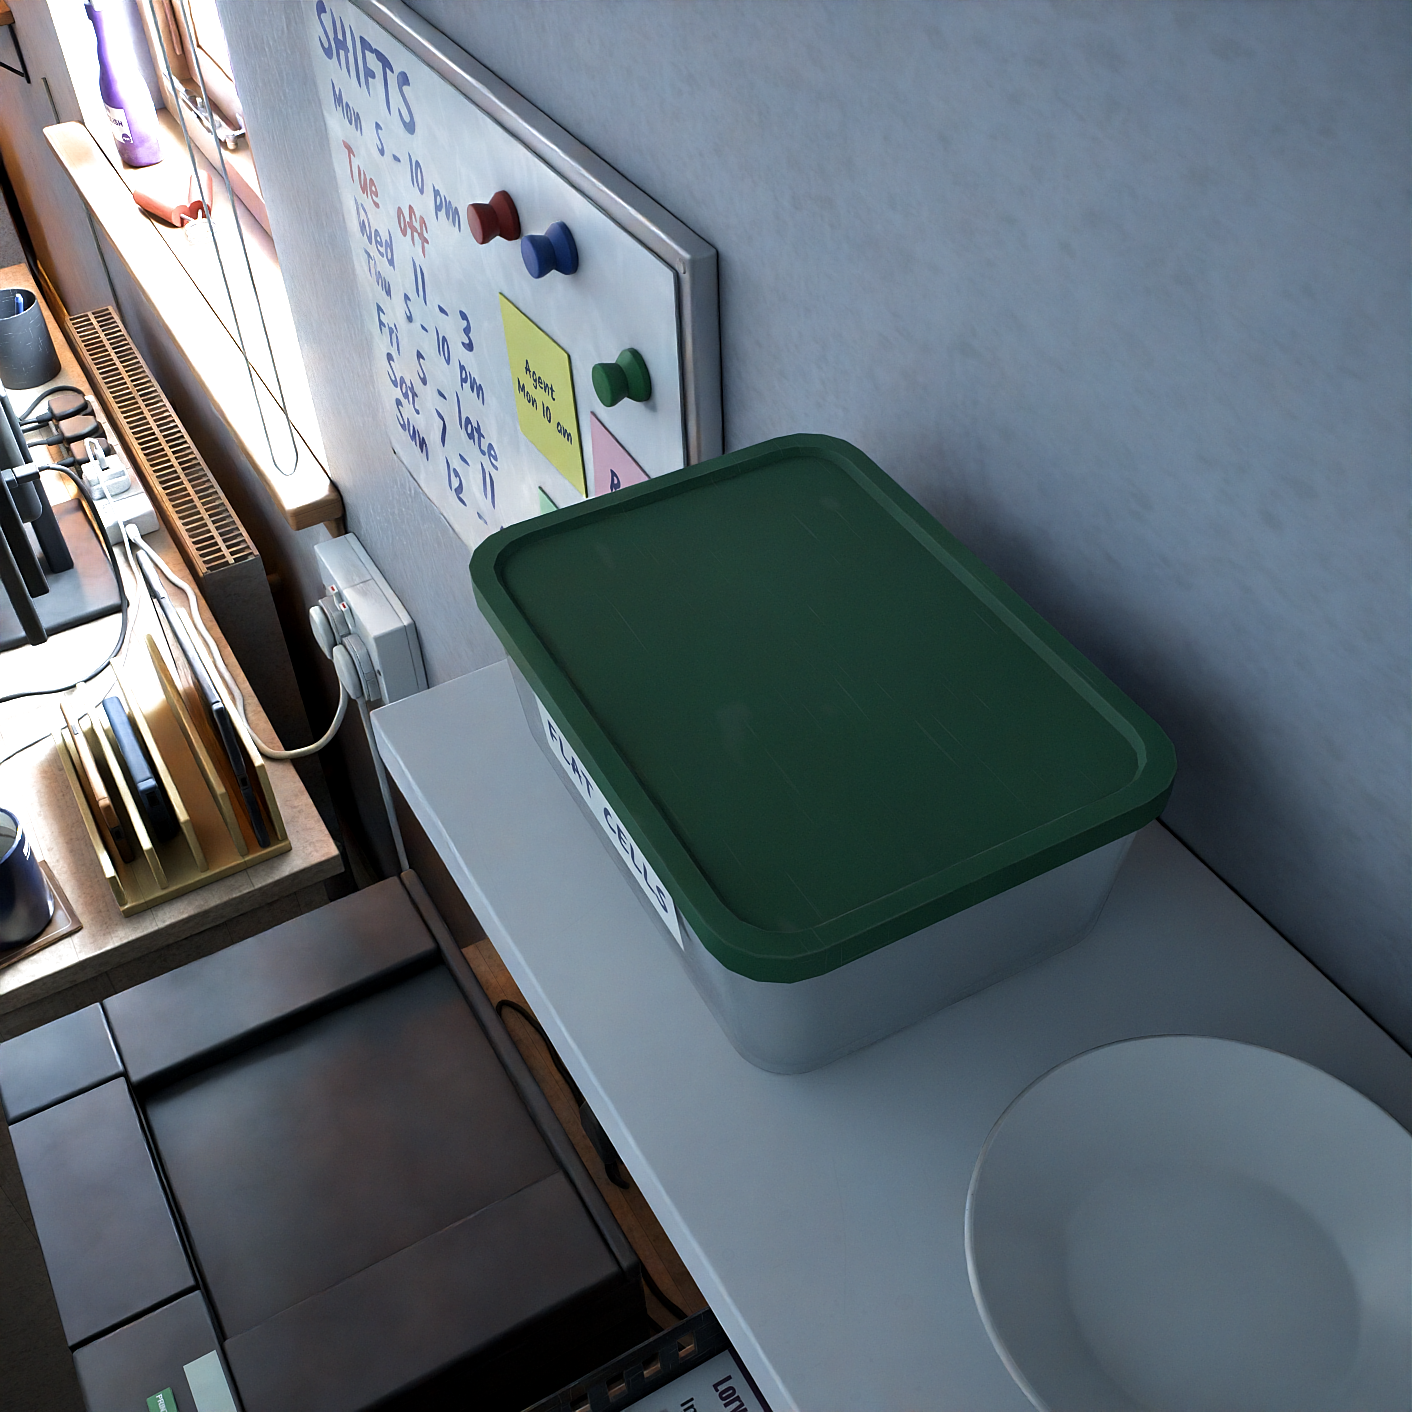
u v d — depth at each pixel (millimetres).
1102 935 419
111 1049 1217
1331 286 324
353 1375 1023
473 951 1469
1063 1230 349
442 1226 1119
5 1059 1213
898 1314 346
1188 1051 365
